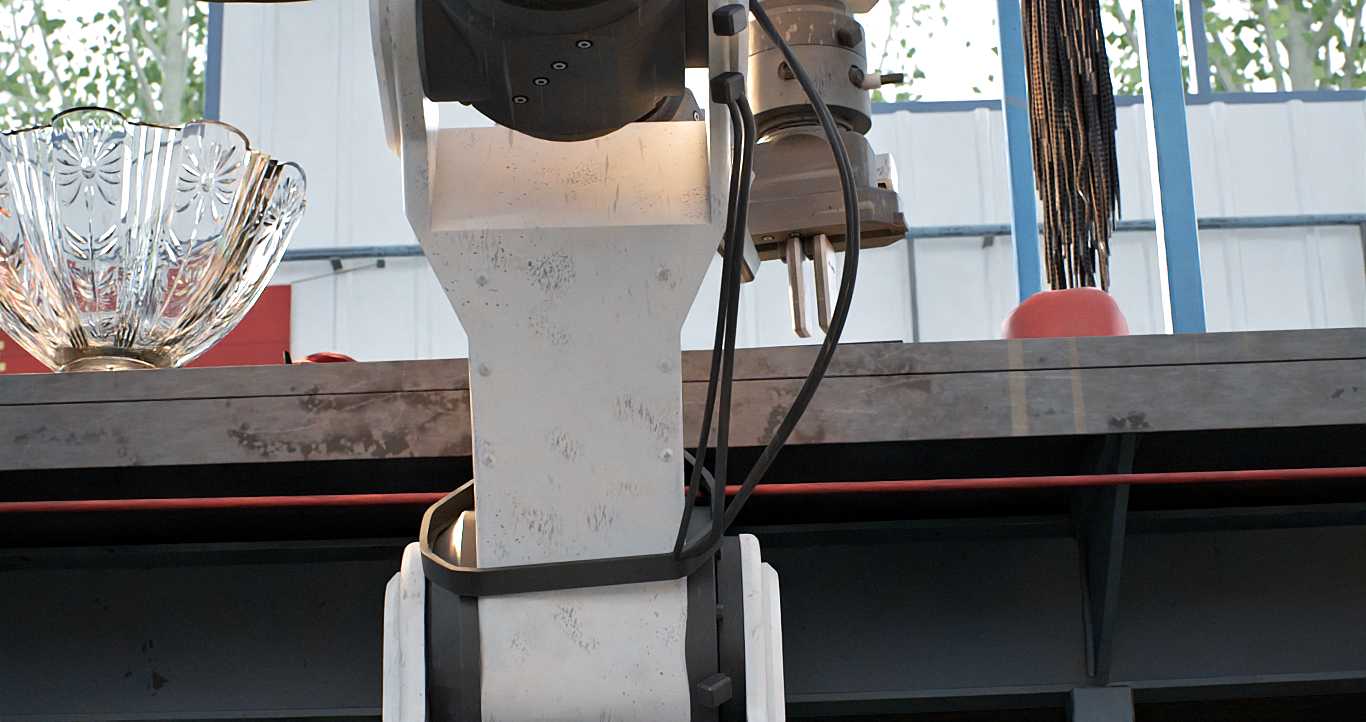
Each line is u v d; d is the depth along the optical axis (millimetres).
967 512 1998
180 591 2000
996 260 7476
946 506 1985
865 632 1981
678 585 1498
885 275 7488
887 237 1974
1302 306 7438
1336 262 7476
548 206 1482
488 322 1476
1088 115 2485
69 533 1988
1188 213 1990
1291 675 1930
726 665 1514
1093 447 1832
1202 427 1731
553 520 1496
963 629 1981
